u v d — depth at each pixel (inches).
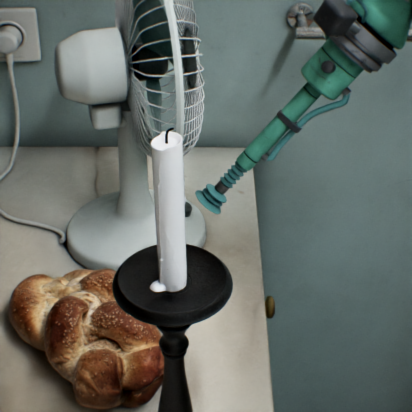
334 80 29.11
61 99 47.66
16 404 33.15
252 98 47.66
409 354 60.70
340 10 25.51
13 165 47.74
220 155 48.80
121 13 35.97
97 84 34.73
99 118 36.77
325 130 48.97
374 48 28.03
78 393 31.74
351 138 49.30
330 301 57.36
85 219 41.62
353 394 63.39
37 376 34.44
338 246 54.36
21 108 48.00
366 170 50.70
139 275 25.28
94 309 34.49
